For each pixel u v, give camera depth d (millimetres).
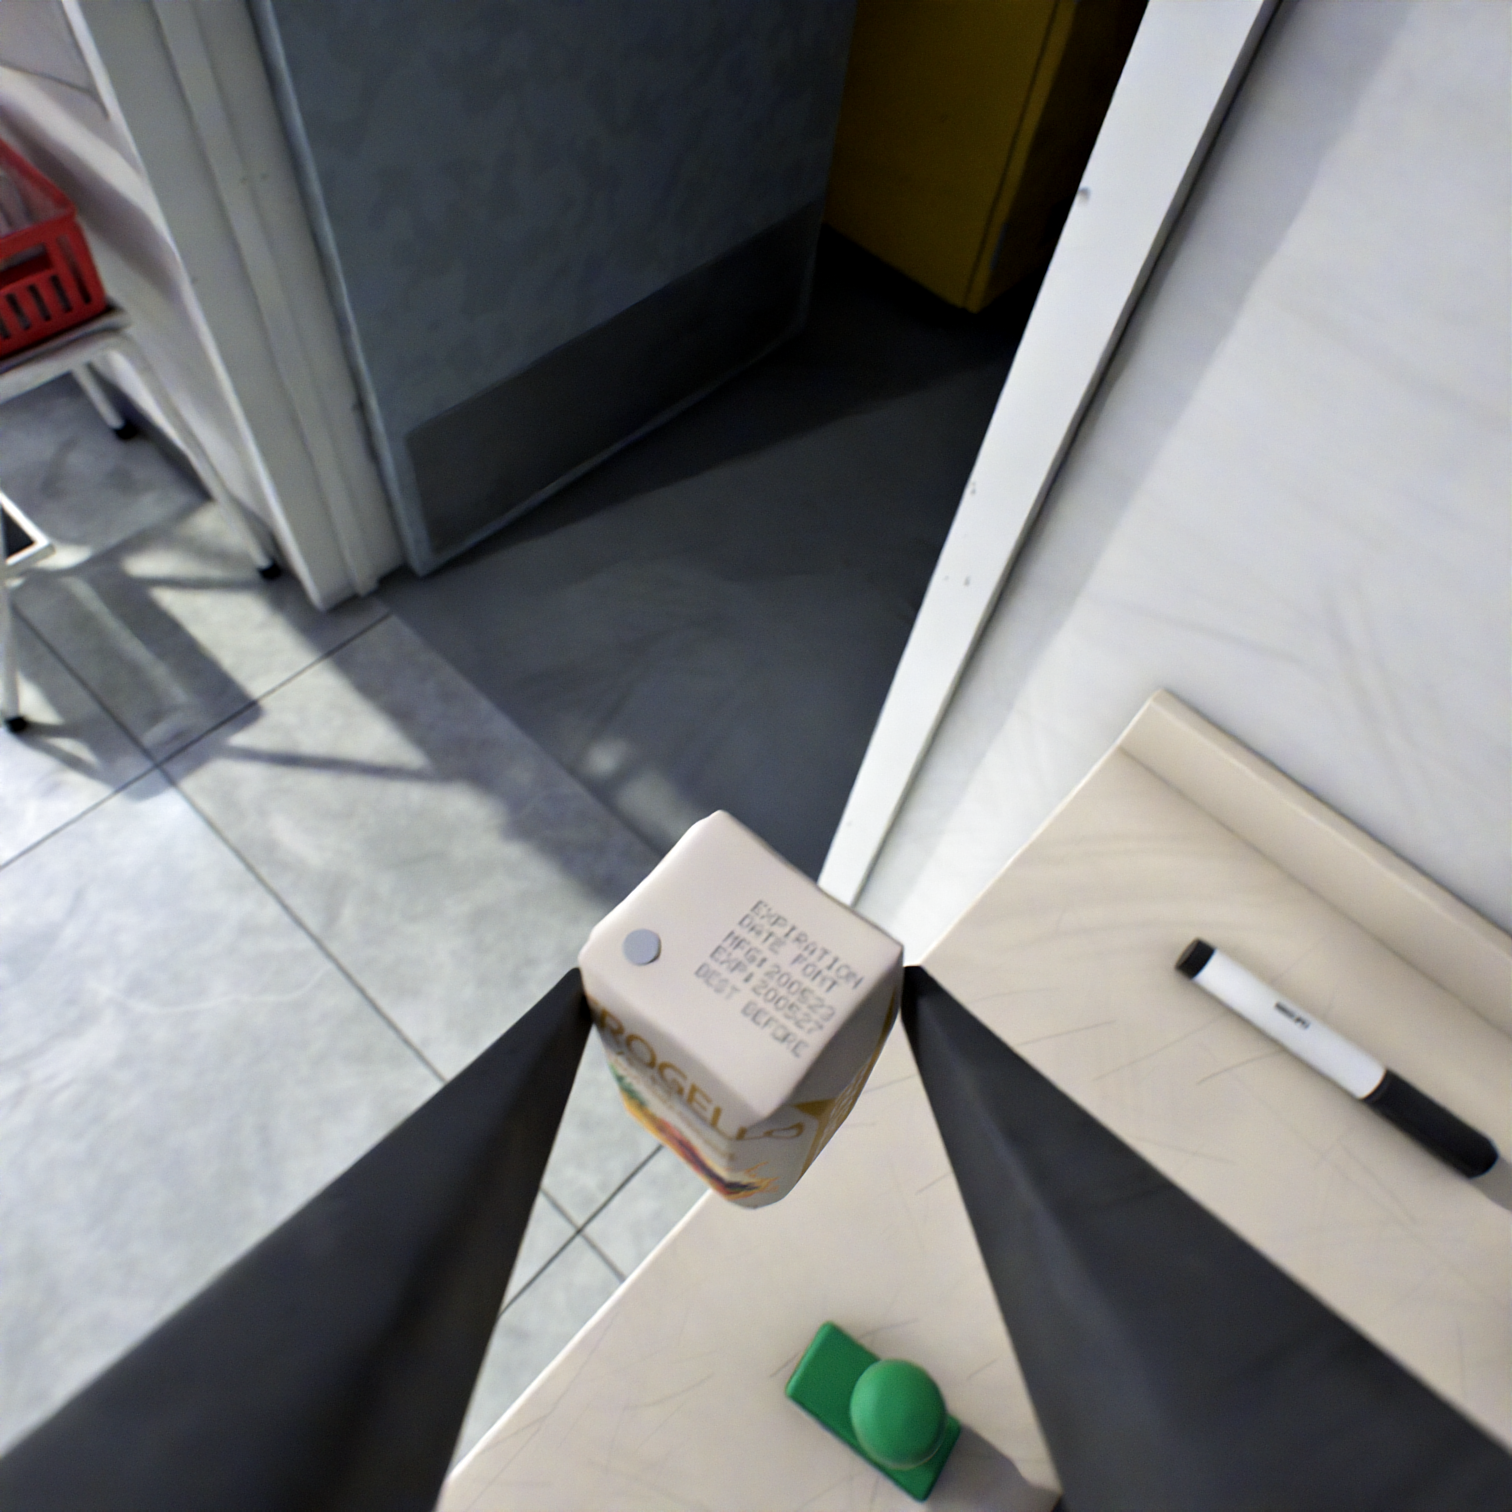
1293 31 302
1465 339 319
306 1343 78
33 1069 1153
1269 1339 77
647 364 1598
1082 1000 449
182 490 1584
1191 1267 87
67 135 1059
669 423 1746
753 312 1720
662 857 1346
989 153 1649
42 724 1366
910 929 831
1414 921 454
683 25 1232
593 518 1626
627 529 1621
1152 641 478
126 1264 1067
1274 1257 403
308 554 1397
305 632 1474
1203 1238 91
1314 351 352
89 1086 1149
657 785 1399
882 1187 404
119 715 1382
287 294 1129
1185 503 422
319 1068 1179
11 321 1063
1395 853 456
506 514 1580
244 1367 75
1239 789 477
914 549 1651
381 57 990
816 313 1923
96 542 1522
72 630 1443
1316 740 448
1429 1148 419
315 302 1160
